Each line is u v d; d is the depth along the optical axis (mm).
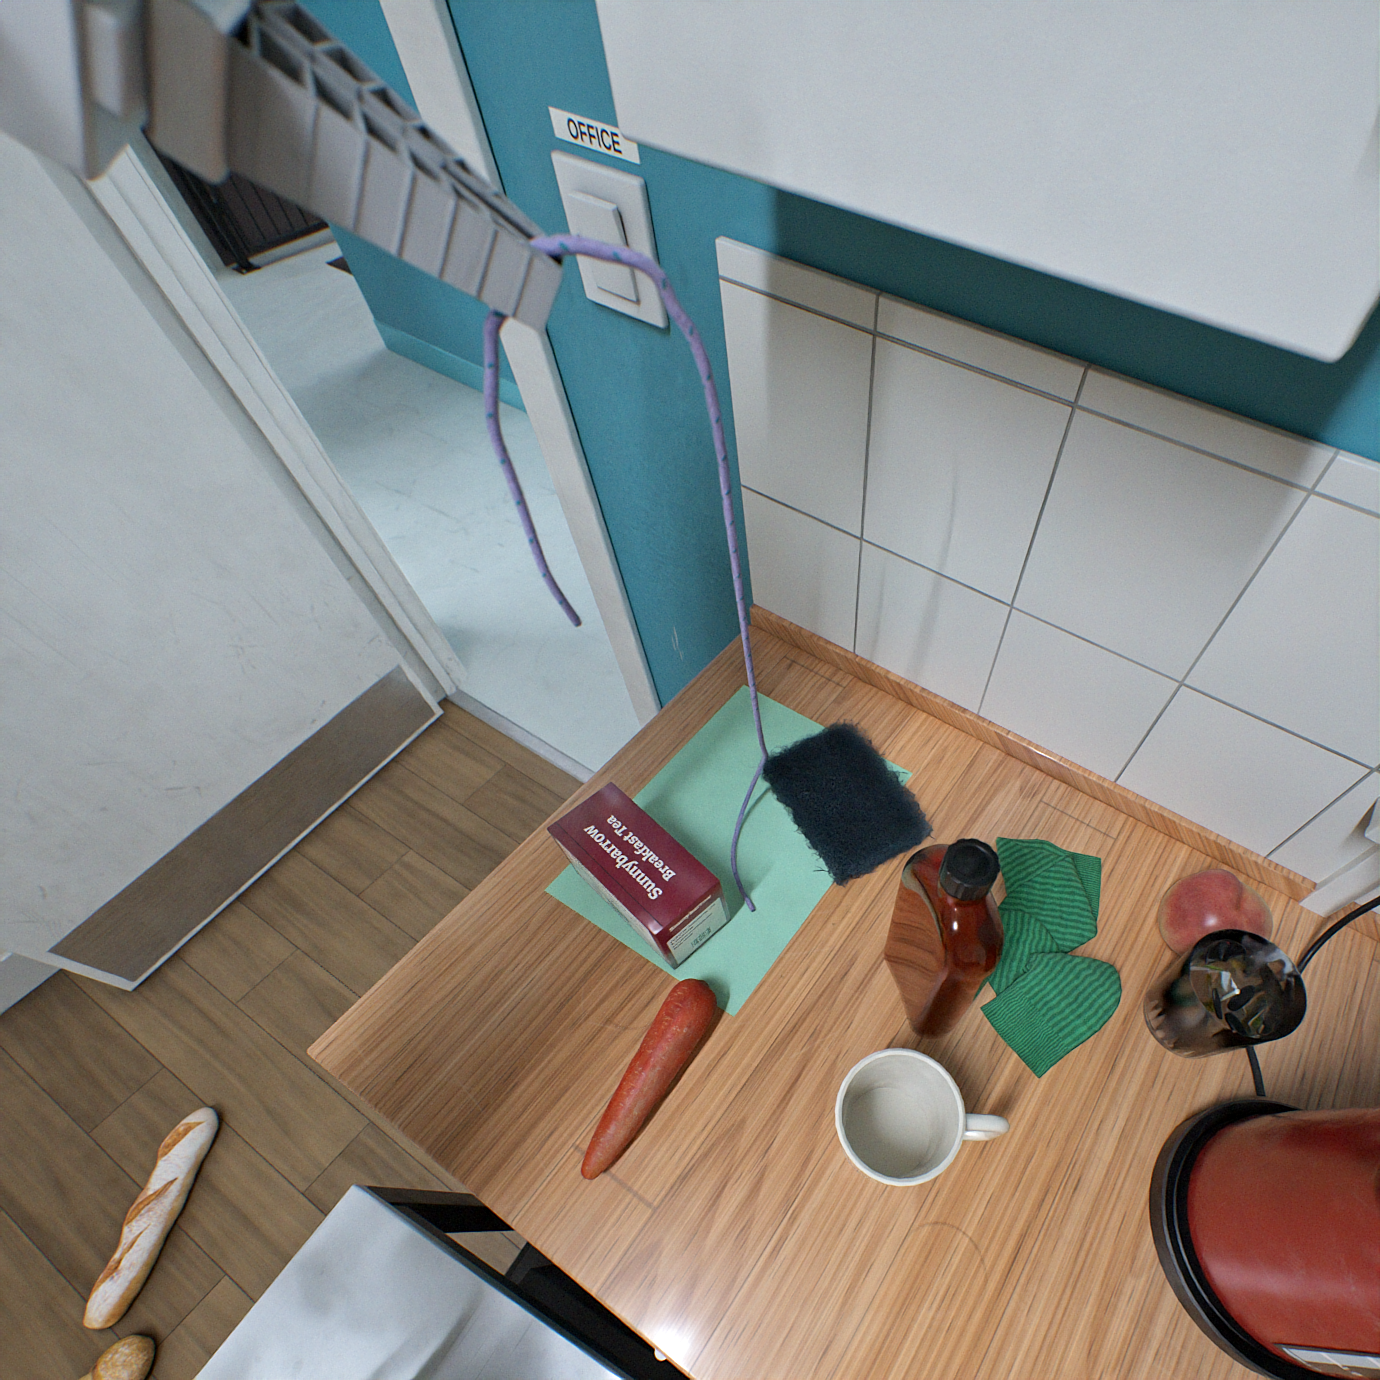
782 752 651
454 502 2224
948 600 572
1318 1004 550
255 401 1184
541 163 492
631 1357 894
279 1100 1329
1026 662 576
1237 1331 422
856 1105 493
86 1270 1184
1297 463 369
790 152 279
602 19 280
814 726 667
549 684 1865
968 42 227
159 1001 1412
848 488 543
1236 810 570
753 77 267
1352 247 213
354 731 1593
